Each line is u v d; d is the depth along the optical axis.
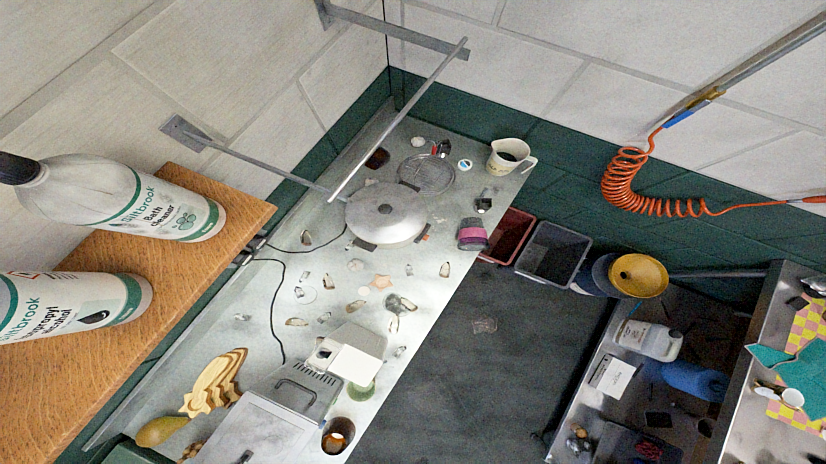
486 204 0.916
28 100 0.288
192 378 0.819
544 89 0.718
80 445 0.691
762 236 0.918
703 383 1.292
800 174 0.653
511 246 1.529
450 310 1.733
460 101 0.889
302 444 0.562
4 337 0.252
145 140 0.404
